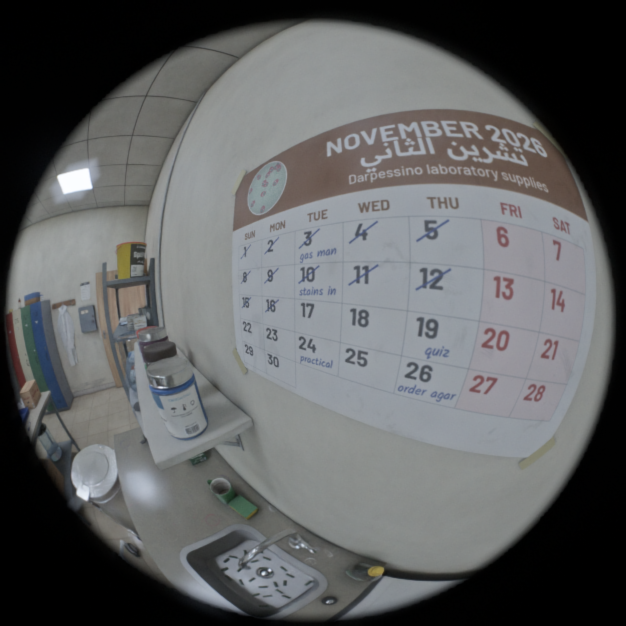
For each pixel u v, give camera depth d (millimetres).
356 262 141
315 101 118
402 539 133
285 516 386
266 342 230
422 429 123
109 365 1883
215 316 324
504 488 54
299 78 112
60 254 841
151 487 337
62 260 915
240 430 285
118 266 827
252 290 231
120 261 818
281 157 166
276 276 199
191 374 248
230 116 234
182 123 734
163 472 442
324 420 194
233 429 273
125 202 1649
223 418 295
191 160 402
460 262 93
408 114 73
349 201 133
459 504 88
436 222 97
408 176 98
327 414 189
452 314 102
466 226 84
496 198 62
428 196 94
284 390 228
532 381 61
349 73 75
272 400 251
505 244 68
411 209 105
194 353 475
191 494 393
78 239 1123
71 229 913
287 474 284
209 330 357
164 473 440
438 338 111
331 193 141
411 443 131
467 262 89
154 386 197
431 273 107
